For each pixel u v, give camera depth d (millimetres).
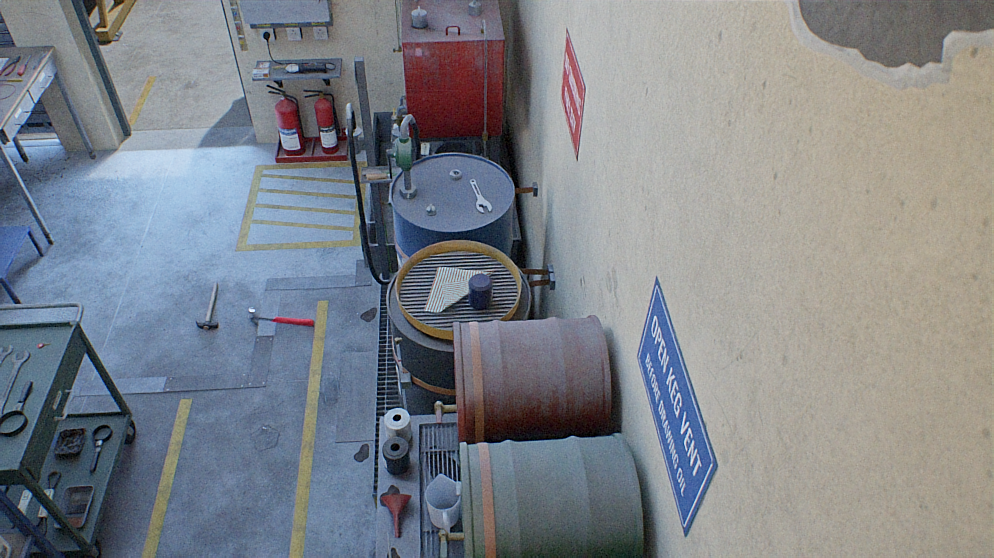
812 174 980
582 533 1806
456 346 2126
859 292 881
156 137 5411
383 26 4803
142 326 4146
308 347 4059
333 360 3999
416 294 2932
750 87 1162
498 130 3959
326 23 4684
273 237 4672
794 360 1057
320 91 4958
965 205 691
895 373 815
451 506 2495
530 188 3806
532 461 1883
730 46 1233
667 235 1635
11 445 2652
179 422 3709
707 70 1344
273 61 4897
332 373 3938
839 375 935
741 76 1195
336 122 5147
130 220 4769
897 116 789
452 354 2751
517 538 1791
